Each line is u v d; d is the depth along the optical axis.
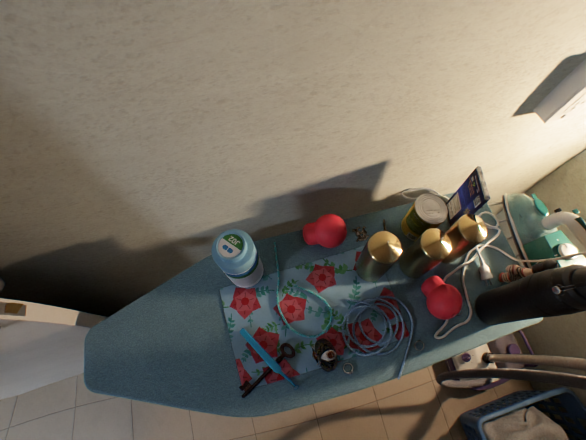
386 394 1.253
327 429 1.198
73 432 1.201
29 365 0.813
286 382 0.543
